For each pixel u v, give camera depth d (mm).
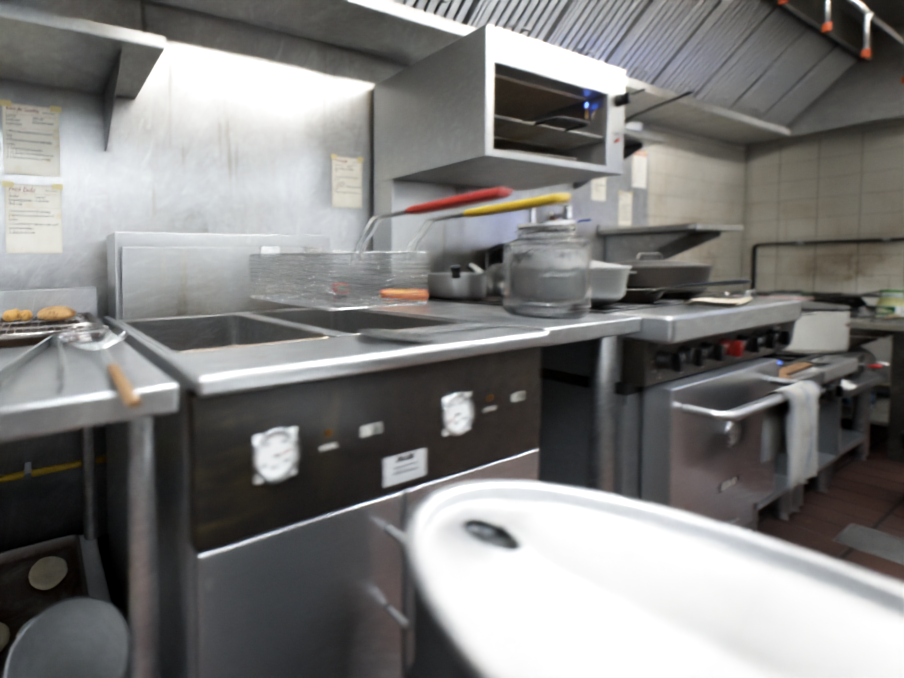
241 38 1361
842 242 2645
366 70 1575
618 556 397
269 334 913
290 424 527
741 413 871
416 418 616
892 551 1245
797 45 2185
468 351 636
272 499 519
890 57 2402
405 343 634
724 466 1018
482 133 1196
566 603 344
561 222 852
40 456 1151
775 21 2006
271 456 514
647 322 883
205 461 481
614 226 2289
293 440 526
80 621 656
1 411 394
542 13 1557
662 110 2216
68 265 1166
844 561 1208
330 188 1523
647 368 892
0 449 1111
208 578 487
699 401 952
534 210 1822
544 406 1067
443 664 321
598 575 374
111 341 686
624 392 921
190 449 486
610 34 1724
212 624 490
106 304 1211
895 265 2505
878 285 2557
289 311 1142
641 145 1899
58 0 1136
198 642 488
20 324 987
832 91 2579
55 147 1141
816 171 2748
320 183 1504
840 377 1542
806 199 2787
